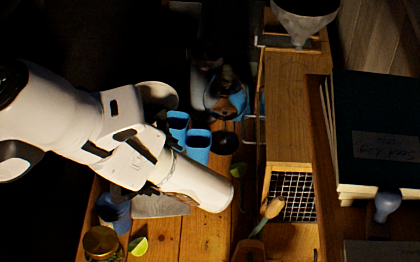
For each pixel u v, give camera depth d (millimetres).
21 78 520
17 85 515
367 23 1075
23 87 517
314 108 679
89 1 3234
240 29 1708
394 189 510
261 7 1825
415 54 783
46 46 2841
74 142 601
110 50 2899
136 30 3073
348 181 541
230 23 1725
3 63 529
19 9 3068
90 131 611
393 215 568
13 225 1965
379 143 589
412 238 548
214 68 1291
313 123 658
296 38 1140
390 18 918
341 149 574
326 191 580
